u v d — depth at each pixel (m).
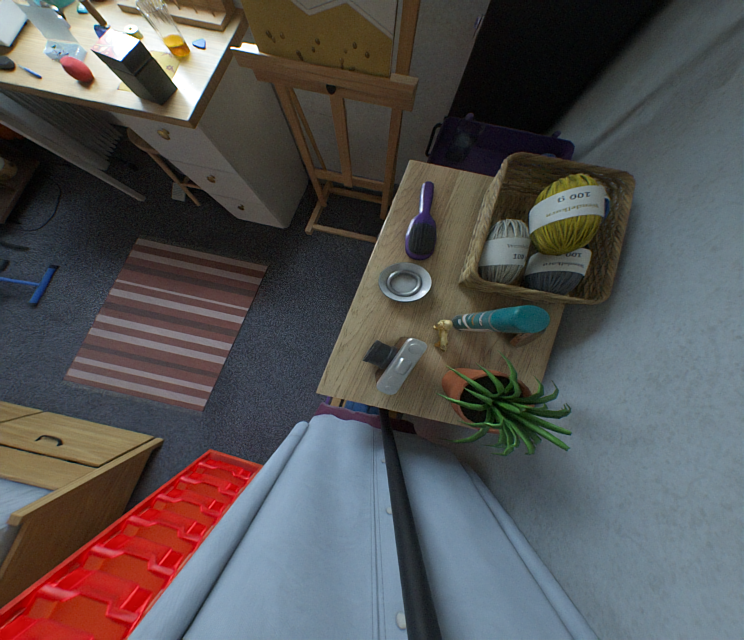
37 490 0.822
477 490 0.376
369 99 0.616
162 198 1.355
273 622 0.162
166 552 0.681
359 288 0.389
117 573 0.689
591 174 0.338
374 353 0.313
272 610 0.168
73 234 1.329
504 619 0.196
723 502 0.181
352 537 0.256
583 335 0.351
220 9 0.610
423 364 0.376
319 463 0.350
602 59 0.520
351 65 0.521
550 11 0.467
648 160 0.357
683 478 0.205
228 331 1.267
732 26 0.311
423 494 0.338
